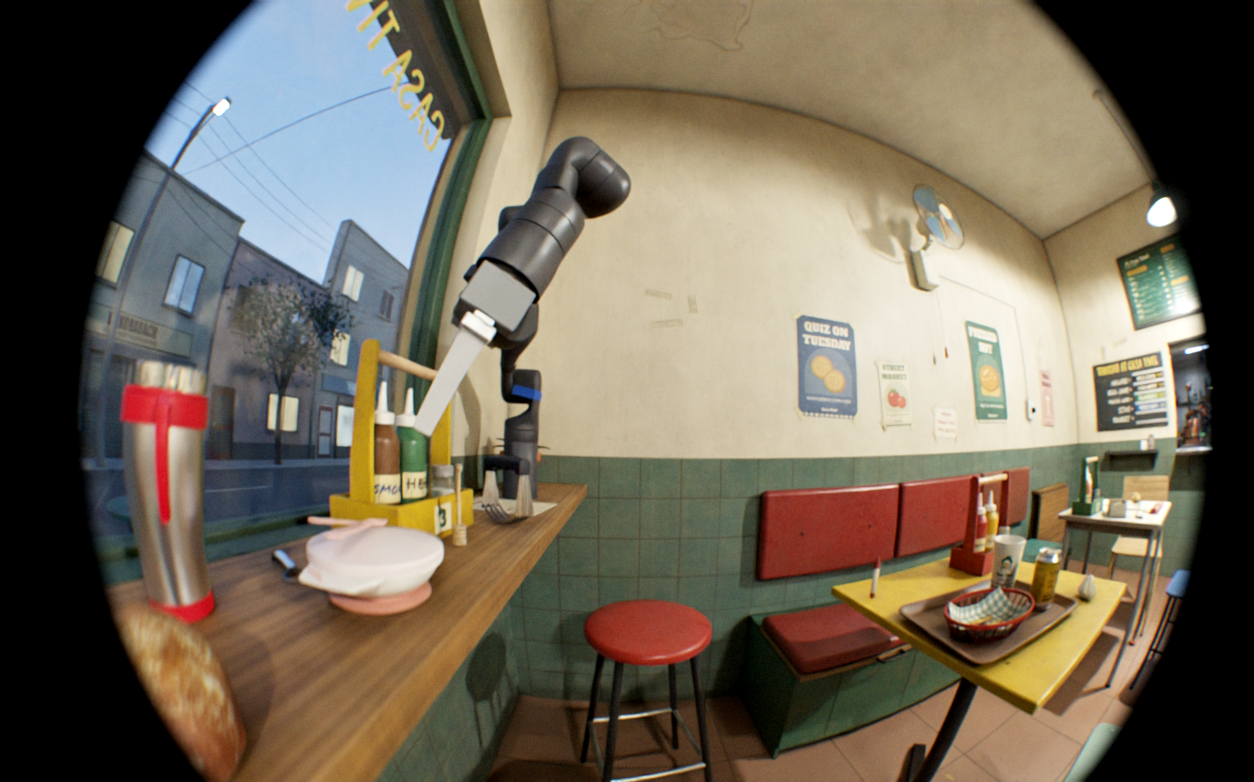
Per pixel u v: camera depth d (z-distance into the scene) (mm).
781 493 1283
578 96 1448
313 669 114
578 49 1169
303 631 144
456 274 879
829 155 1503
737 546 1309
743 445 1341
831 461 1357
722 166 1444
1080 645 177
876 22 711
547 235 307
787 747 806
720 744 939
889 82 1060
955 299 1482
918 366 1423
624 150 1424
